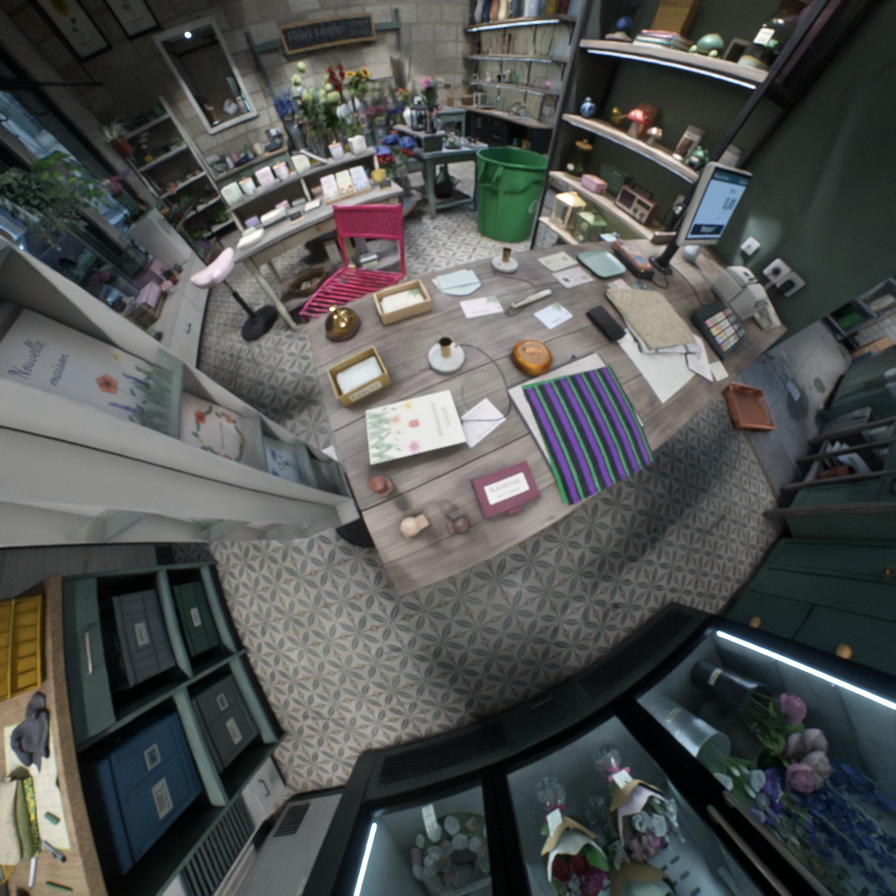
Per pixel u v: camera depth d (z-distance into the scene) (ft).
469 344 1.784
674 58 1.104
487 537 1.409
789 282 1.739
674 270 2.232
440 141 4.634
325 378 1.739
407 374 1.727
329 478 2.450
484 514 1.398
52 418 0.301
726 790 0.732
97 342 0.462
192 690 2.265
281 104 5.149
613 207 3.189
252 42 3.305
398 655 3.557
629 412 1.600
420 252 6.475
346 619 3.759
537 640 3.593
